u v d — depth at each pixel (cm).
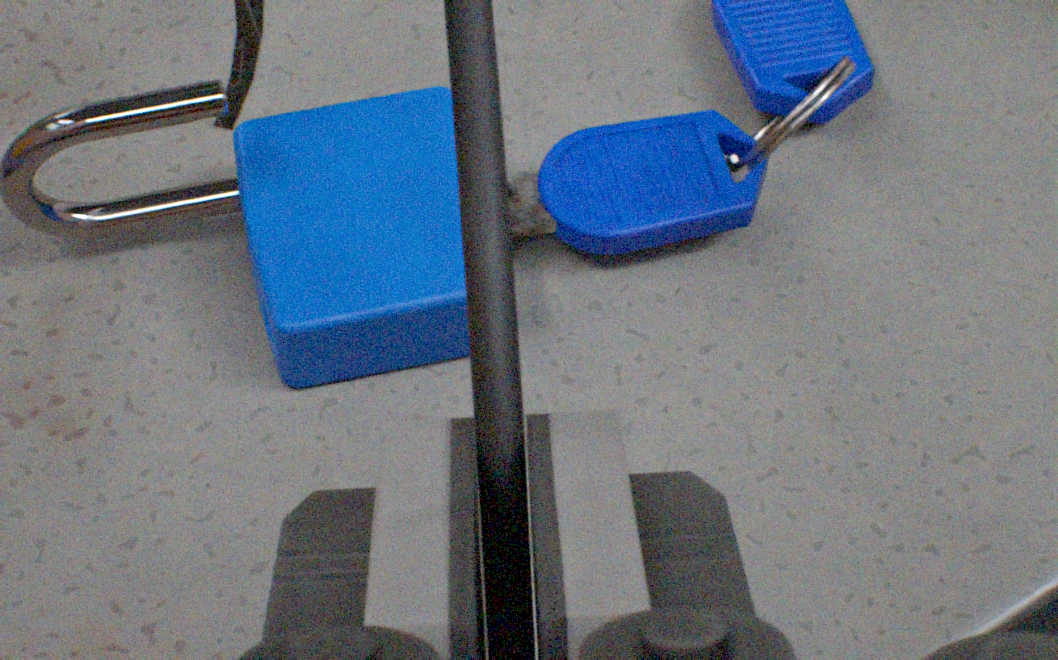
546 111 28.2
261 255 25.4
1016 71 28.7
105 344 26.1
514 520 16.8
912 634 24.1
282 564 15.8
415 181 26.0
